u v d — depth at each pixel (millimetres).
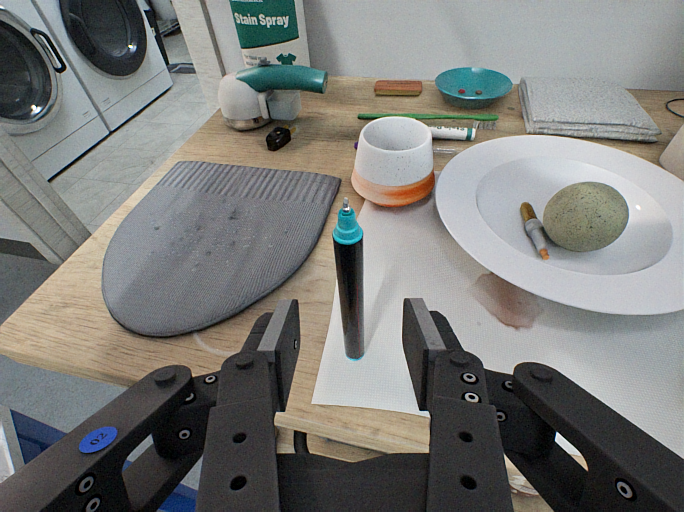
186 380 85
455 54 552
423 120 487
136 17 2107
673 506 55
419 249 324
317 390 240
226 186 388
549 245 313
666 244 278
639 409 222
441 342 101
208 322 275
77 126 1896
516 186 363
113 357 265
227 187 387
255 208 361
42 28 1664
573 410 74
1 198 1167
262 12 485
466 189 327
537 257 304
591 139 435
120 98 2132
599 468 66
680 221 287
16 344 276
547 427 82
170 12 3184
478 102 478
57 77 1713
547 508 700
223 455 59
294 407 234
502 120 477
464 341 259
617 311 229
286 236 332
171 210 366
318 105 533
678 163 353
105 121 2066
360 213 361
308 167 423
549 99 463
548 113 439
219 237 335
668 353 246
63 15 1732
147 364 260
